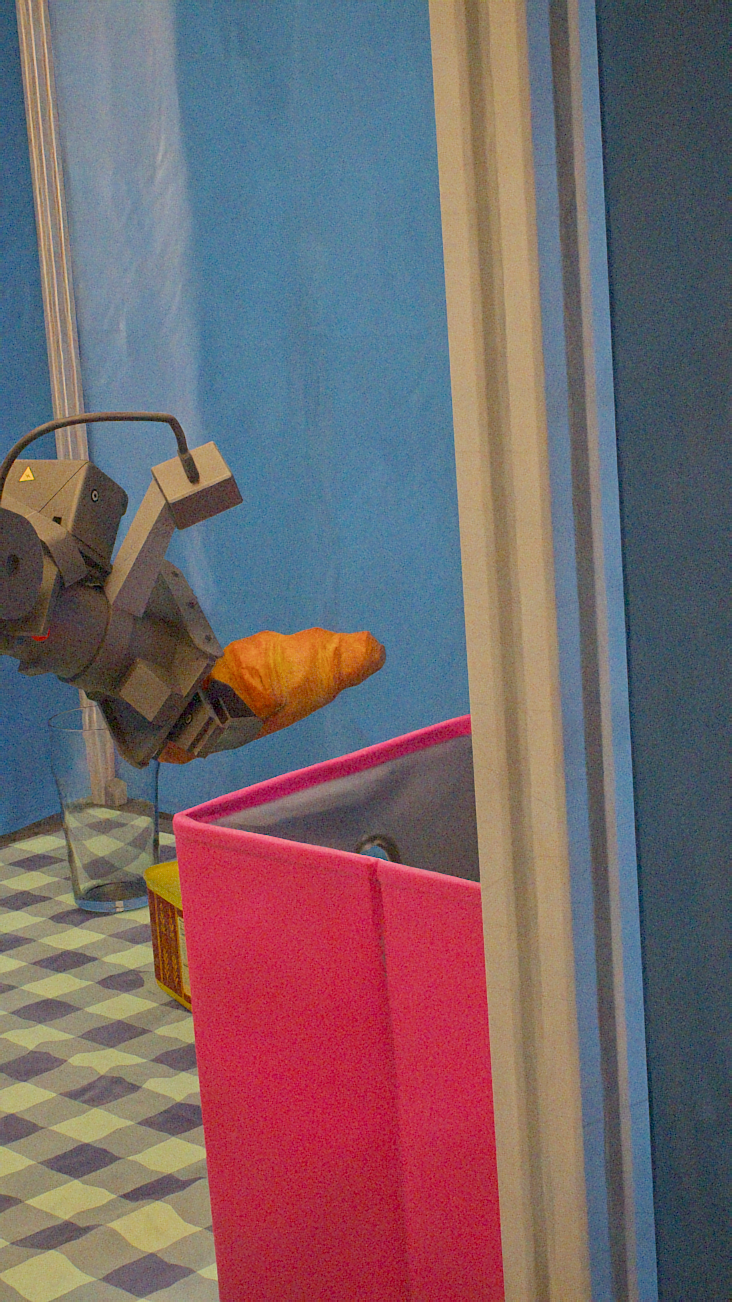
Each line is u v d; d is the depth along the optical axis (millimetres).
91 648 1500
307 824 1247
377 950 1099
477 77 395
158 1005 1751
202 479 1477
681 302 394
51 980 1818
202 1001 1191
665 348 392
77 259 2174
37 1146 1521
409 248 1909
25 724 2225
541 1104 432
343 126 1921
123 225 2129
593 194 399
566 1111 421
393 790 1293
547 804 411
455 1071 1079
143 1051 1666
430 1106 1095
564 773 408
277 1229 1182
